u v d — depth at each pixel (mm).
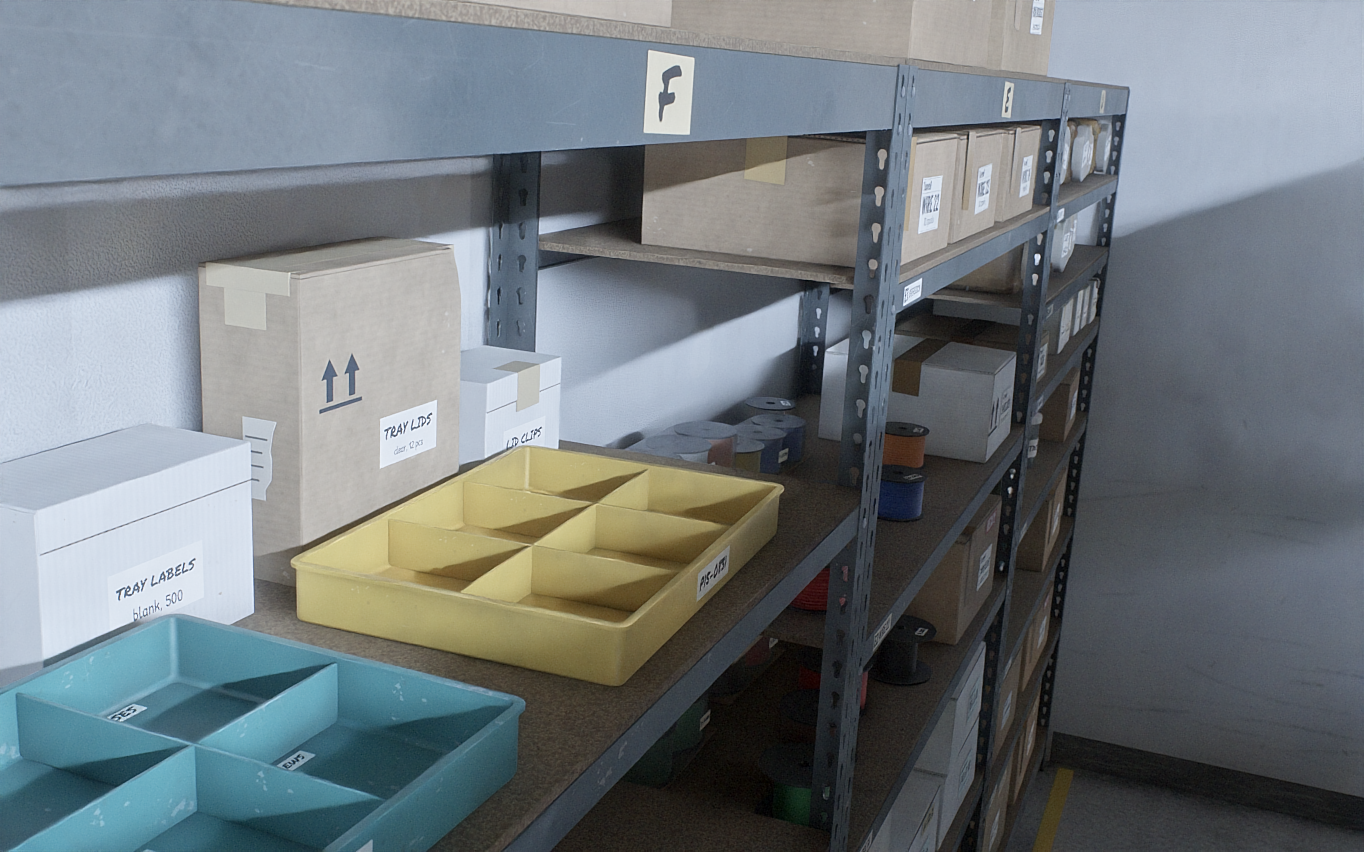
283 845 769
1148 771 4014
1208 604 3860
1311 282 3598
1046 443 3469
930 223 1700
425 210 1474
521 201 1606
